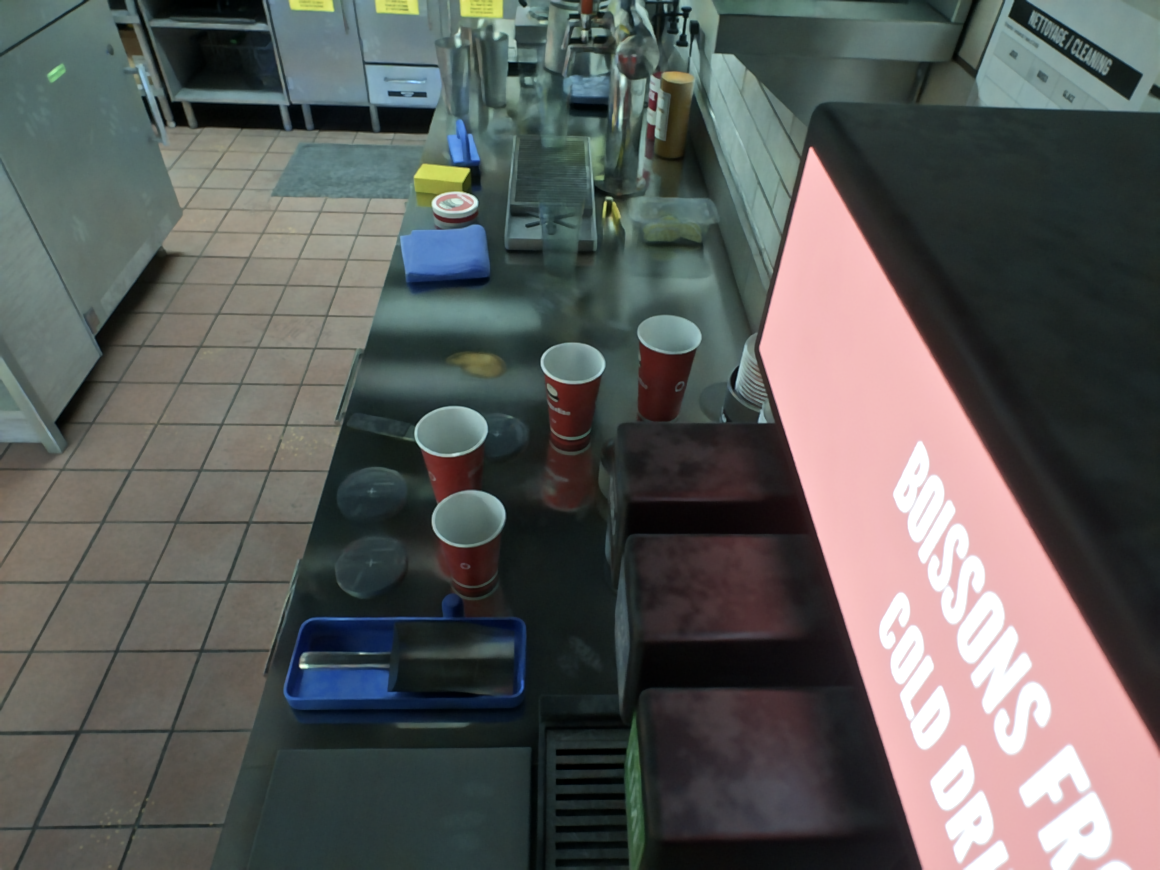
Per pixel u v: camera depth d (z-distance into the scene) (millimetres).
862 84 783
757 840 297
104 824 1553
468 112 2014
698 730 324
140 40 3675
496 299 1392
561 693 844
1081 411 209
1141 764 162
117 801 1584
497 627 888
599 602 931
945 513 243
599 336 1324
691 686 388
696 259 1524
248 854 714
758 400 920
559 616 915
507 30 2528
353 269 3080
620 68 1421
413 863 702
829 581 344
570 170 1734
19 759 1637
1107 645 173
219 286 2954
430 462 940
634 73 1428
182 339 2705
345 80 3807
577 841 680
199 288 2938
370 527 1000
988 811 218
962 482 233
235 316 2817
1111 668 172
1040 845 195
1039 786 195
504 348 1288
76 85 2343
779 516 433
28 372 2138
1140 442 201
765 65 767
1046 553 194
